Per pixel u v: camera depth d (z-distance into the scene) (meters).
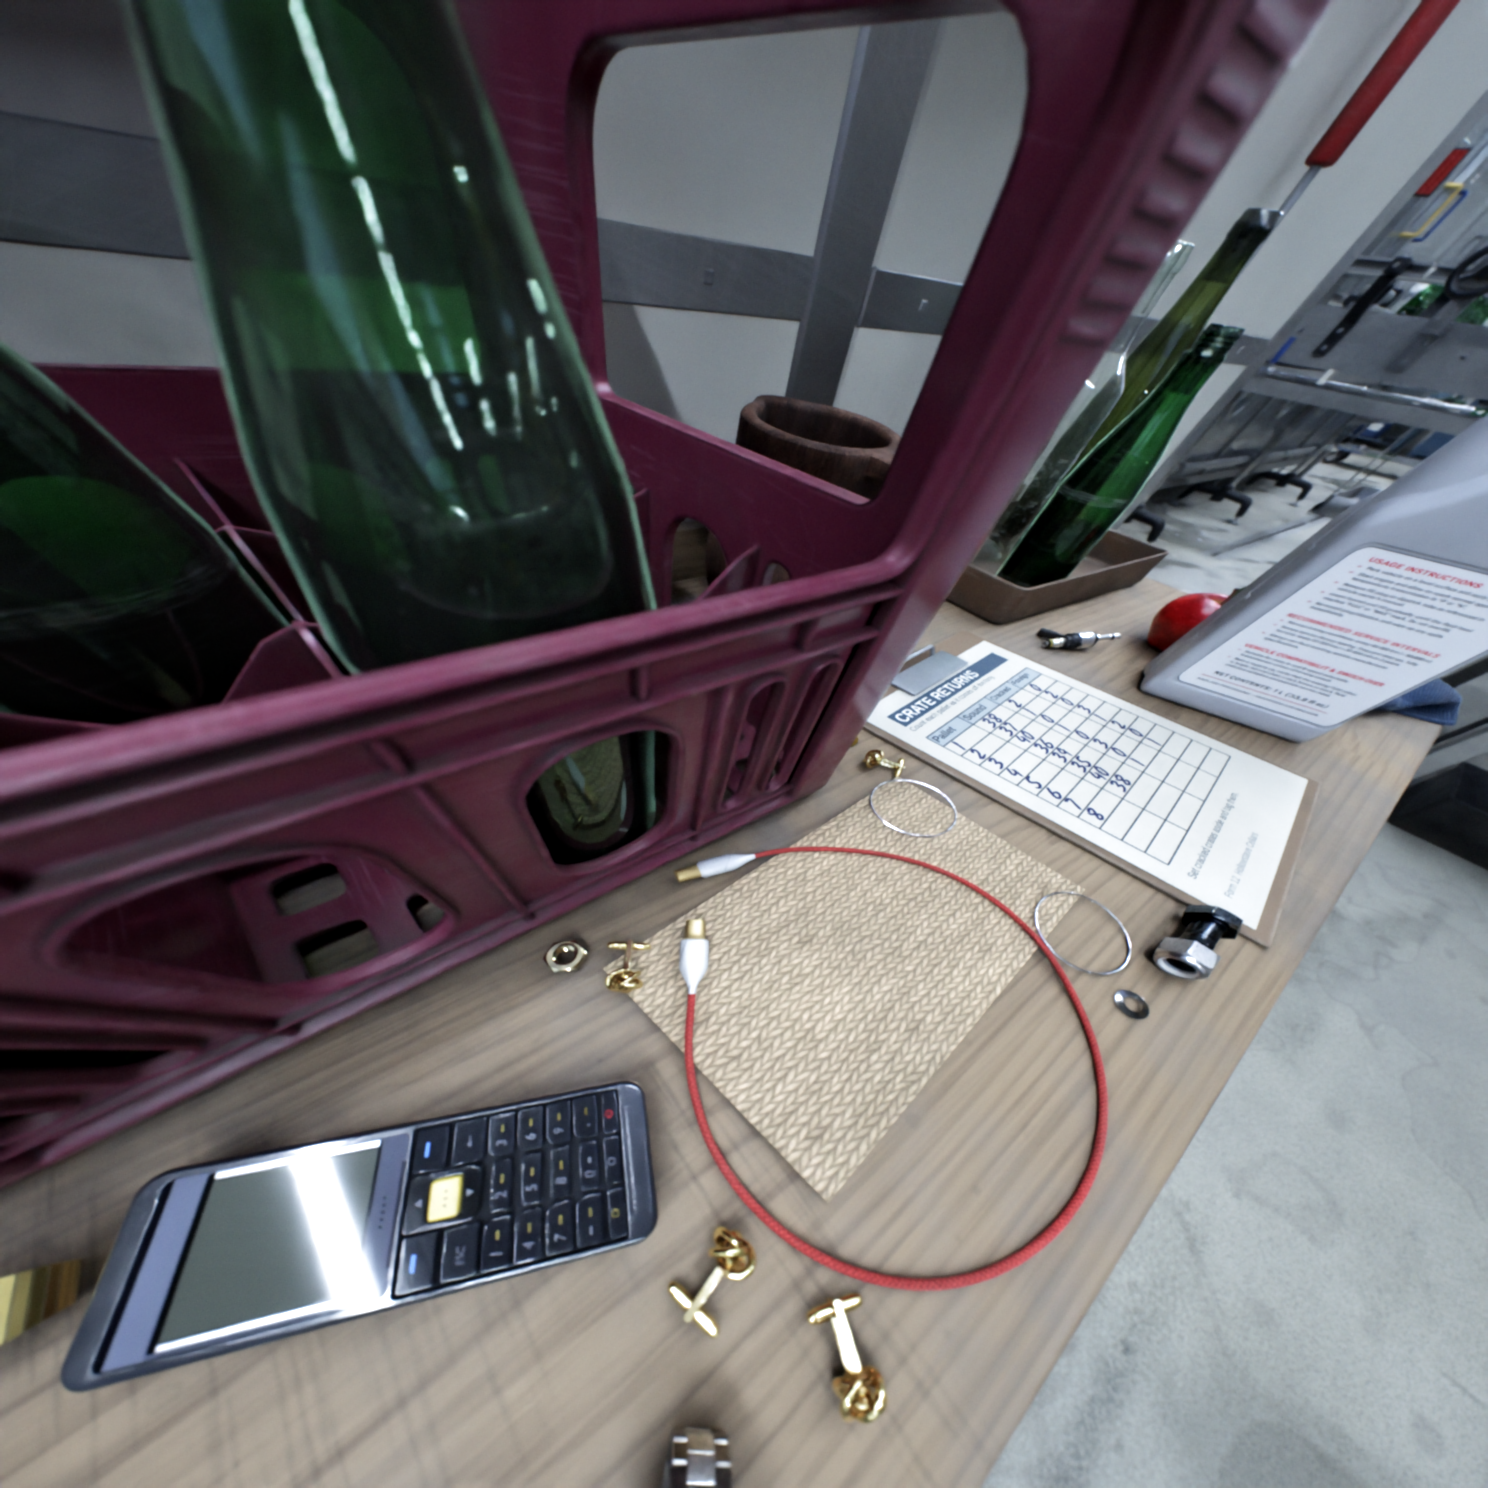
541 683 0.107
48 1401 0.133
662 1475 0.136
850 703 0.215
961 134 0.335
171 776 0.080
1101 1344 0.675
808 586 0.136
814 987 0.228
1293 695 0.395
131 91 0.184
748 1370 0.150
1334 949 1.166
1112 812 0.333
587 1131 0.170
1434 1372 0.694
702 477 0.240
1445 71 0.520
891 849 0.289
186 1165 0.153
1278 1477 0.613
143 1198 0.146
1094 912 0.280
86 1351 0.127
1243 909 0.289
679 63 0.246
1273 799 0.362
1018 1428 0.616
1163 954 0.253
